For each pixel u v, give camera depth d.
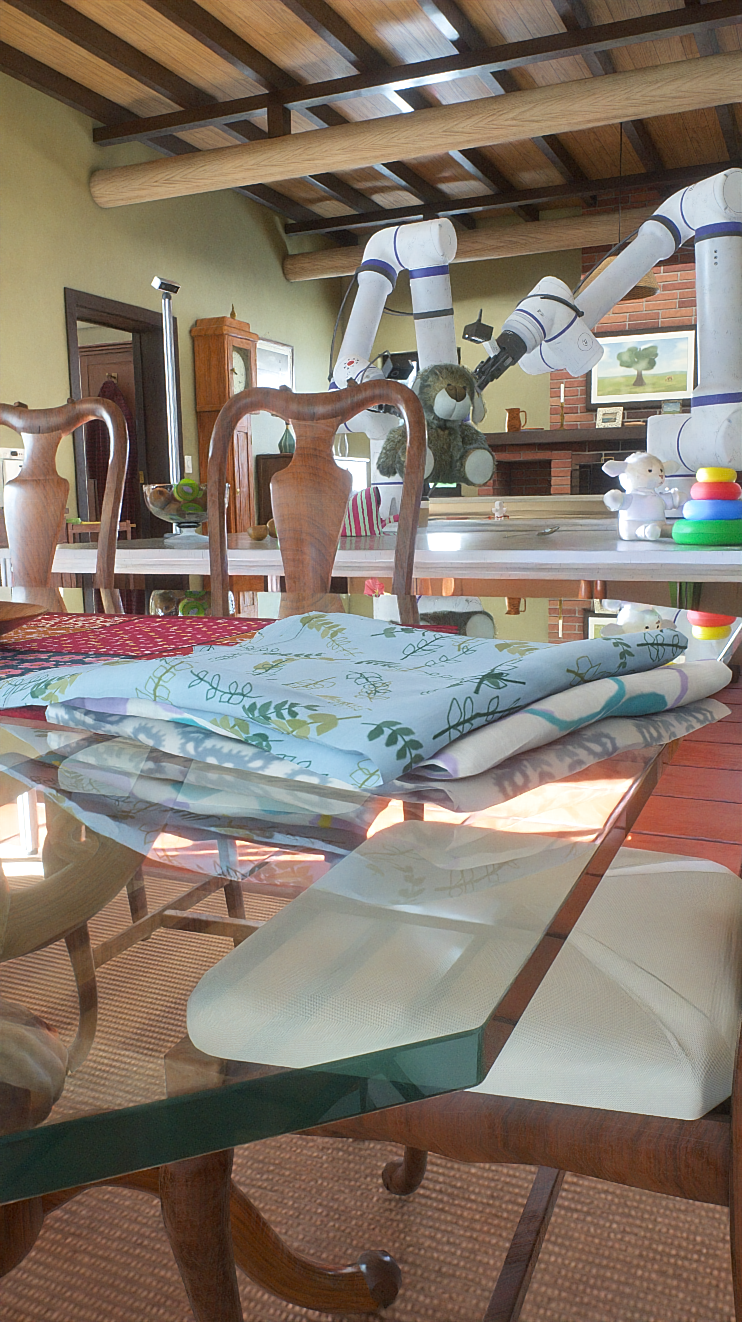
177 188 5.921
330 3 4.871
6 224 5.505
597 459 7.981
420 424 1.677
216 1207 0.760
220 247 7.425
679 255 7.733
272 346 8.146
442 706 0.377
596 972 0.745
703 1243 1.166
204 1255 0.763
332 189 7.429
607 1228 1.193
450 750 0.373
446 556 1.934
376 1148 1.349
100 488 7.534
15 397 5.624
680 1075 0.657
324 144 5.473
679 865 0.962
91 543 2.632
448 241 2.899
